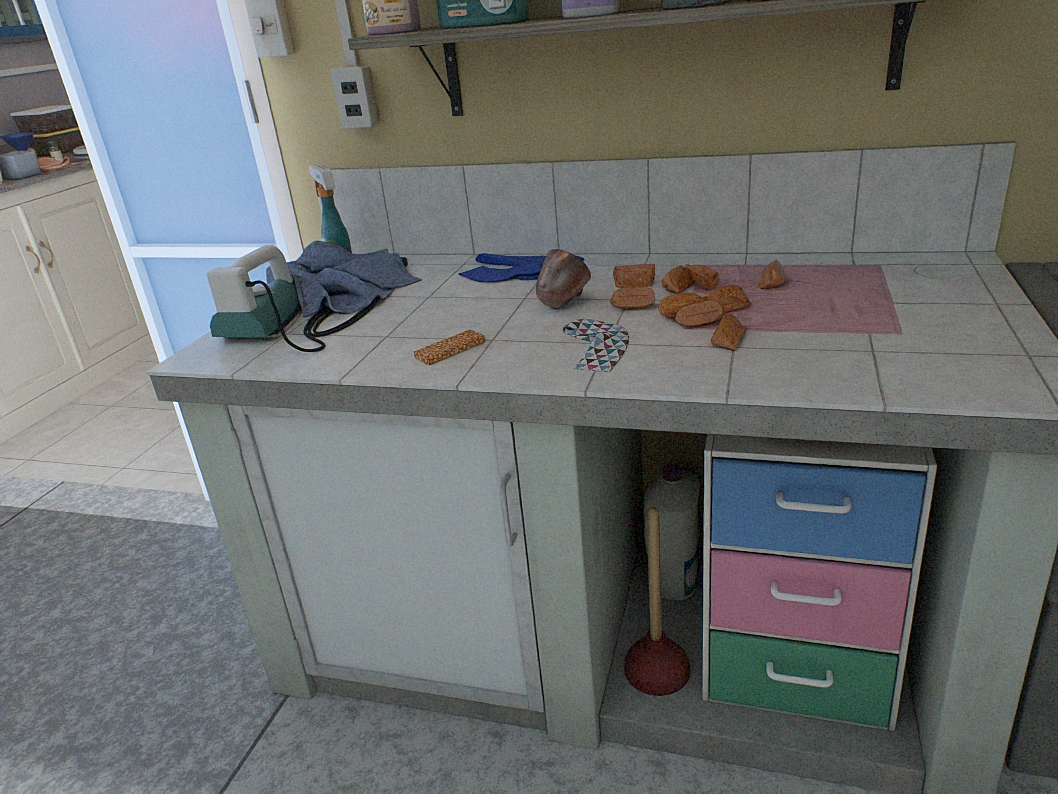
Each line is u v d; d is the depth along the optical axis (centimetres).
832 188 154.7
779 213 159.4
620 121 160.6
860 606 134.2
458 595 147.9
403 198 180.0
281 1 166.9
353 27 166.5
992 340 119.0
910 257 153.8
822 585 134.3
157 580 215.2
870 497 124.4
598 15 139.3
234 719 170.6
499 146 169.6
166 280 214.6
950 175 148.3
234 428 142.7
